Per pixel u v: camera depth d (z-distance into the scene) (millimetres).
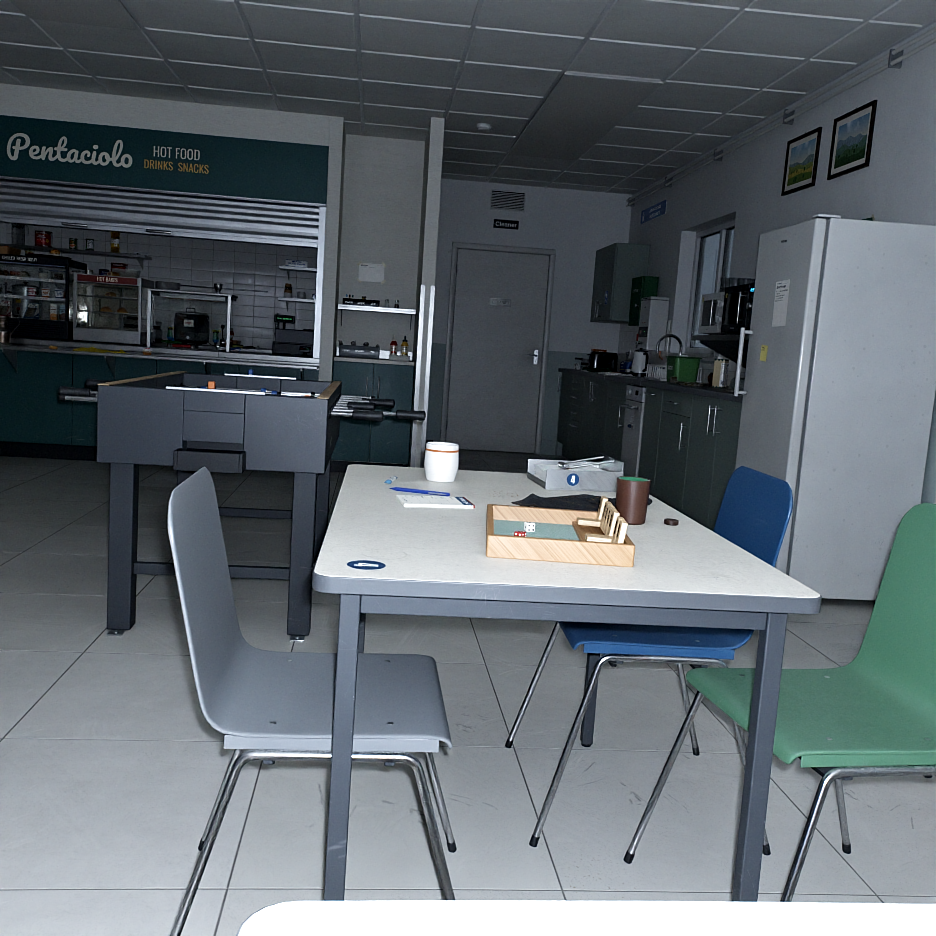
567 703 2883
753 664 3383
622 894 1889
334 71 5832
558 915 557
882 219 4762
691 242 7916
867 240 4078
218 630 1652
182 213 7085
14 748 2352
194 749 2405
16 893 1769
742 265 6537
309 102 6644
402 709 1598
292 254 9260
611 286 8814
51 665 2925
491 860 1977
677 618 1400
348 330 7782
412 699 1645
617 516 1543
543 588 1330
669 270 8162
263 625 3451
